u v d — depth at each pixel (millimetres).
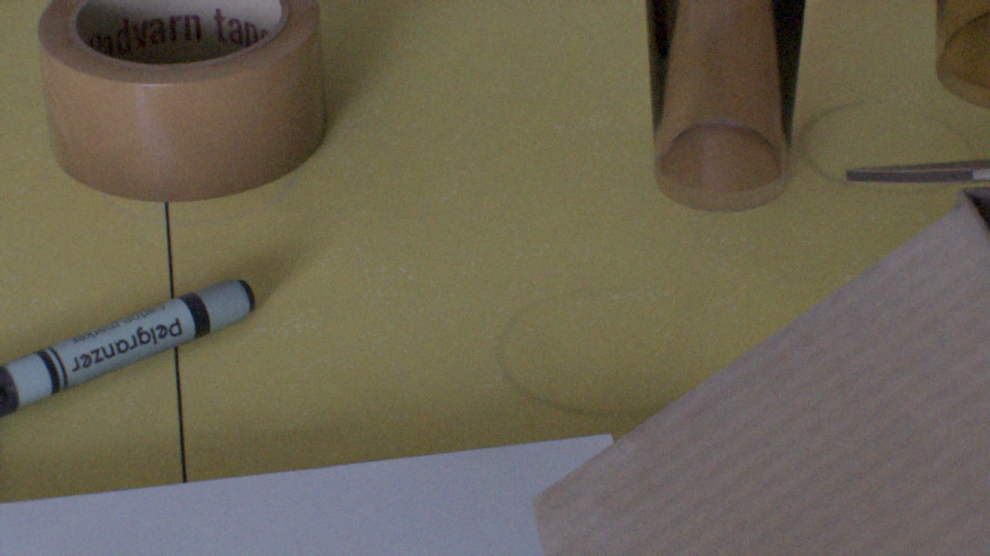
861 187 988
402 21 1108
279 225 975
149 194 989
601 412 873
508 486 806
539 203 984
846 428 614
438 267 949
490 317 921
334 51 1087
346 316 924
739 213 975
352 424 870
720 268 944
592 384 886
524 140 1023
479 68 1072
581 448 821
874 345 627
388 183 998
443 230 969
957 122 1028
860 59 1072
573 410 874
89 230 975
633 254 953
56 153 1012
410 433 865
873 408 613
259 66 974
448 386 887
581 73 1067
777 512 609
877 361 623
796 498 608
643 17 1106
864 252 951
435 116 1040
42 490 844
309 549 782
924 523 576
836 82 1056
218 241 966
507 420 870
